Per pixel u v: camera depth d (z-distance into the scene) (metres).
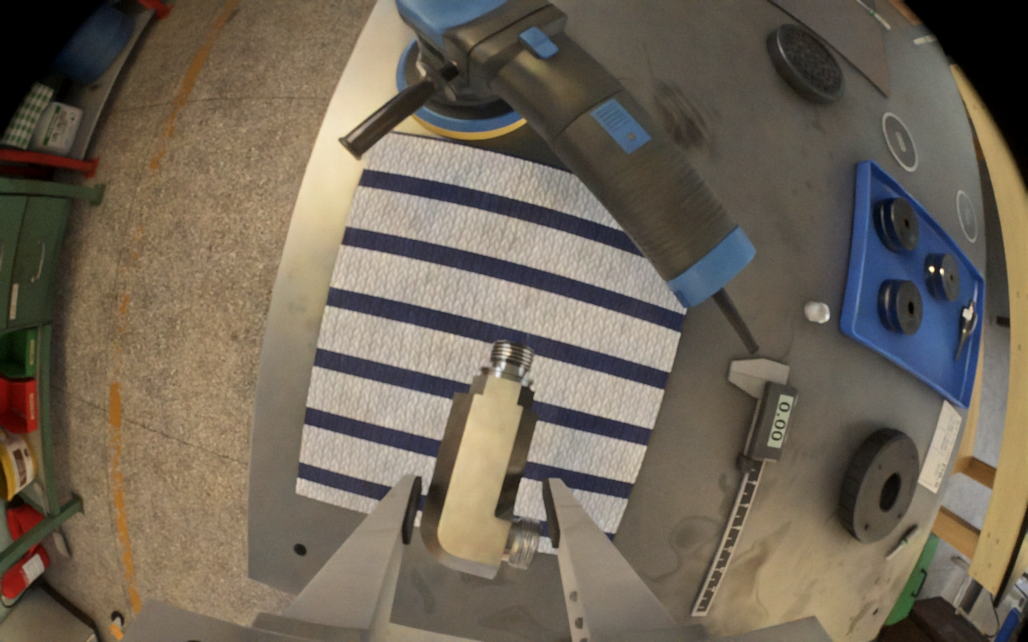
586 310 0.311
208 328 1.112
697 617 0.378
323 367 0.310
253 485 0.330
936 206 0.302
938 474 0.370
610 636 0.084
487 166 0.287
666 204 0.195
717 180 0.298
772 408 0.322
